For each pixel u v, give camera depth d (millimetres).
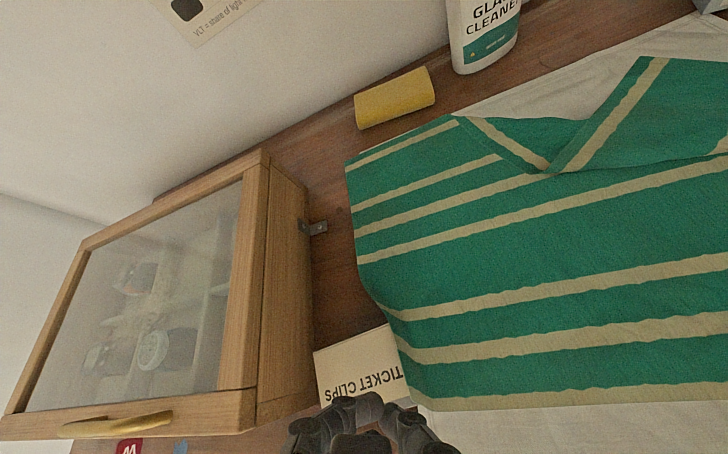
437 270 245
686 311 166
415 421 128
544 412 177
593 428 164
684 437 148
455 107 319
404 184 303
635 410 160
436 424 200
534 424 176
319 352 230
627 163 208
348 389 206
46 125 414
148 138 459
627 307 178
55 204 585
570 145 229
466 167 276
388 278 264
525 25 323
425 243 262
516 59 308
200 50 346
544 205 228
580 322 186
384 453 54
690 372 155
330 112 430
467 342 211
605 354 174
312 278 309
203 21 317
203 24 320
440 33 364
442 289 237
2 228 520
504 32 291
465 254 240
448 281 237
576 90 259
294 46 356
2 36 308
